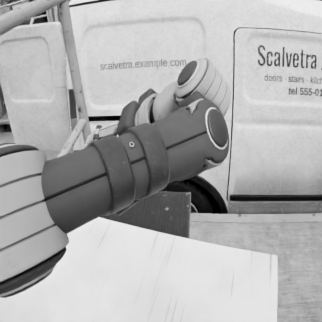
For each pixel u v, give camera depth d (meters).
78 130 1.248
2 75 1.693
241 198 1.781
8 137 3.537
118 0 1.445
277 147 1.577
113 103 1.625
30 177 0.119
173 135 0.173
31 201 0.116
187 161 0.177
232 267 0.421
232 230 1.522
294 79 1.417
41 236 0.115
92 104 1.640
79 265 0.445
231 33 1.396
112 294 0.403
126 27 1.475
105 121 1.672
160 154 0.163
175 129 0.175
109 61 1.541
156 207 0.554
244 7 1.352
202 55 1.461
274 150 1.589
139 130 0.164
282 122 1.515
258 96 1.484
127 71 1.546
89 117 1.678
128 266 0.439
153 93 0.312
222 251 0.445
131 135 0.163
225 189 1.782
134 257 0.451
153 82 1.548
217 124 0.192
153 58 1.504
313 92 1.421
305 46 1.352
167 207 0.552
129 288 0.409
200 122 0.185
